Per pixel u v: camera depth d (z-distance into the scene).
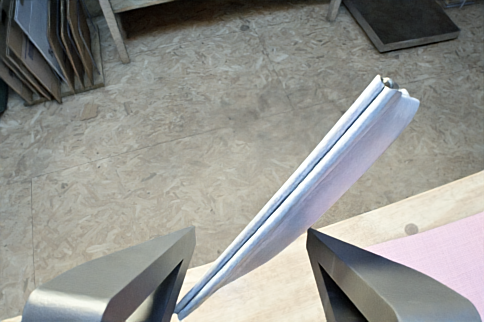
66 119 1.478
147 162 1.382
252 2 1.893
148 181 1.341
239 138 1.446
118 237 1.229
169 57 1.668
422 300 0.069
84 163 1.373
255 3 1.889
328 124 1.492
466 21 1.892
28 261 1.172
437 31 1.713
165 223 1.260
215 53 1.686
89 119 1.479
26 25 1.227
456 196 0.382
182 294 0.326
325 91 1.583
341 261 0.099
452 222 0.366
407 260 0.338
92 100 1.531
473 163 1.414
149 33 1.752
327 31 1.790
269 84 1.594
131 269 0.088
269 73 1.628
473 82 1.650
